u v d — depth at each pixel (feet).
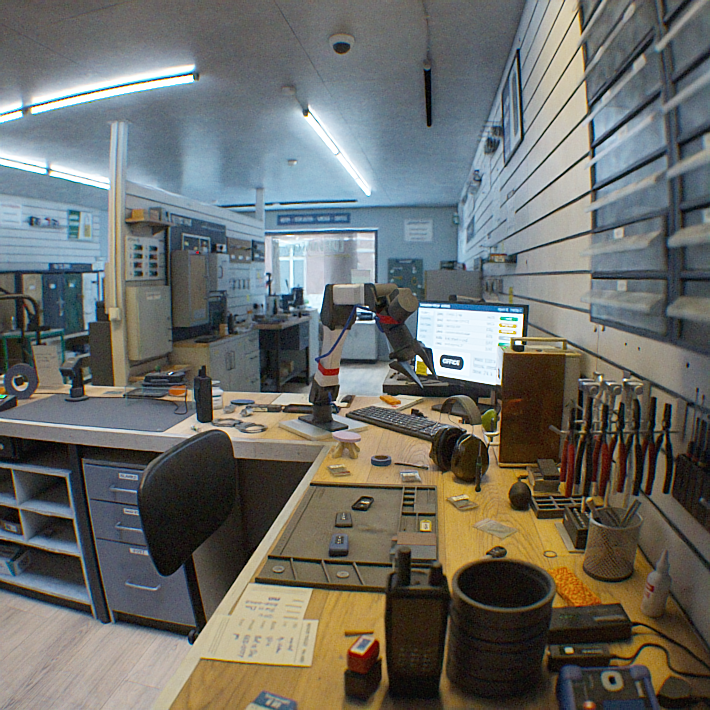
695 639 1.988
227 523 6.823
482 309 6.225
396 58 8.250
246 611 2.437
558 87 4.861
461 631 1.877
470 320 6.362
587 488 2.481
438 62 8.373
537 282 6.480
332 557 3.001
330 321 5.160
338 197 24.197
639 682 1.638
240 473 7.647
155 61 7.808
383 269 27.994
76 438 5.578
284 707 1.725
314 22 6.857
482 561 2.129
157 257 12.861
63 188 17.978
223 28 6.862
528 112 6.592
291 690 1.890
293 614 2.430
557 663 1.924
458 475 4.195
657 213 1.714
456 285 13.946
